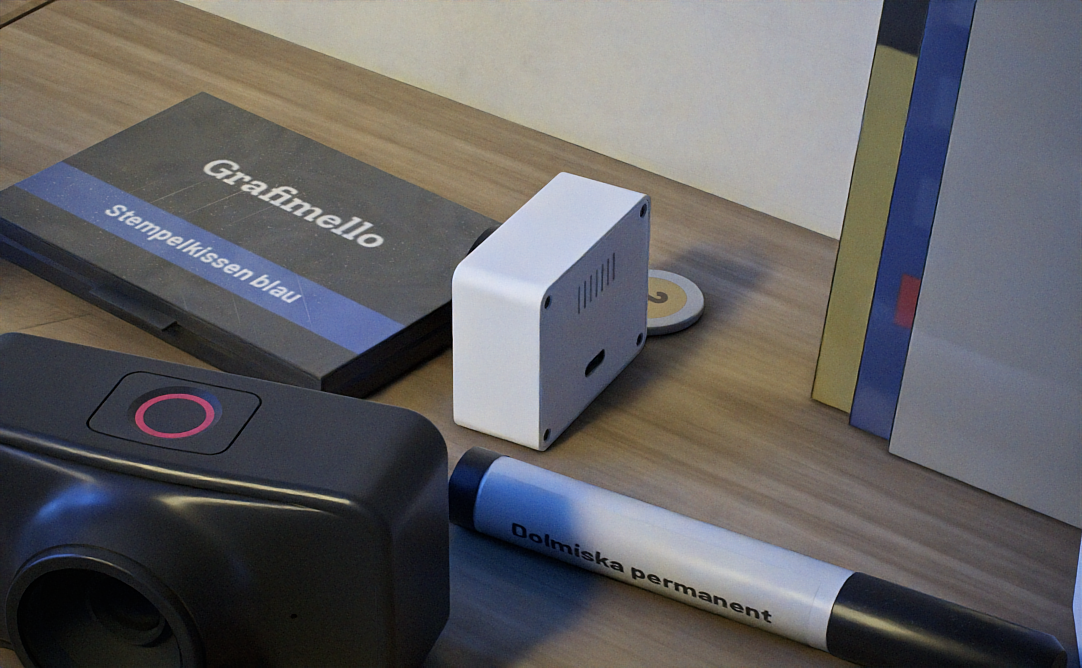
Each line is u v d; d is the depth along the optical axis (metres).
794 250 0.724
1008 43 0.612
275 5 0.825
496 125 0.774
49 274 0.706
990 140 0.620
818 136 0.731
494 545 0.625
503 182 0.750
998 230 0.623
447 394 0.671
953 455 0.642
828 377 0.665
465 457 0.623
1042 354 0.624
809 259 0.720
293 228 0.704
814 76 0.724
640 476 0.645
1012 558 0.622
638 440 0.657
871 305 0.650
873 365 0.653
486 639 0.599
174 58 0.804
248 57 0.805
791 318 0.698
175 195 0.717
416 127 0.773
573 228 0.652
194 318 0.673
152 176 0.724
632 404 0.668
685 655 0.595
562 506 0.611
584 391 0.663
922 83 0.630
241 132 0.742
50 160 0.758
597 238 0.649
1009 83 0.614
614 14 0.753
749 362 0.683
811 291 0.708
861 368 0.655
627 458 0.651
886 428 0.654
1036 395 0.627
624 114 0.766
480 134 0.770
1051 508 0.631
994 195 0.622
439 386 0.674
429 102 0.784
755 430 0.660
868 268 0.652
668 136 0.760
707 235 0.729
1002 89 0.615
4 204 0.713
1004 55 0.613
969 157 0.623
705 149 0.755
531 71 0.779
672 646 0.597
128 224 0.705
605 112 0.770
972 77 0.619
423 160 0.759
